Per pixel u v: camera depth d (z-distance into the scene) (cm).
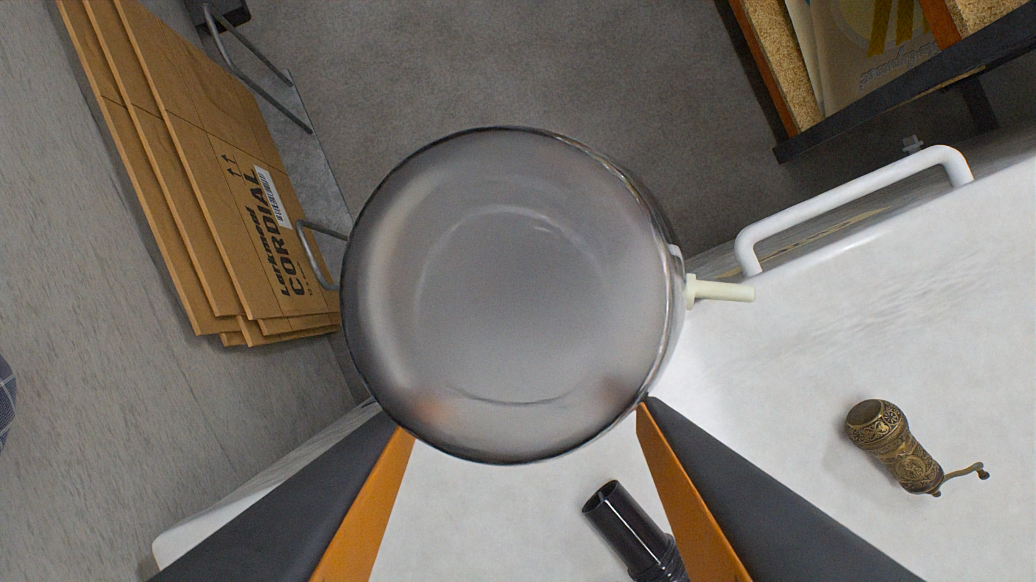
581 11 144.0
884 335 55.7
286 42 144.4
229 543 8.3
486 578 55.6
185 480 72.1
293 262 120.3
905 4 117.3
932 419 55.5
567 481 55.7
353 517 9.3
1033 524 55.3
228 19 140.2
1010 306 55.7
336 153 143.8
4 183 63.9
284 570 7.7
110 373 67.4
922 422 55.5
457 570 55.6
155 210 83.9
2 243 60.3
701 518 9.3
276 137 142.9
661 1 143.9
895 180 58.9
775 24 129.6
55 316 63.0
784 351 55.7
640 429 14.0
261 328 97.0
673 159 143.2
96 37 88.4
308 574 7.9
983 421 55.5
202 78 114.2
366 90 144.0
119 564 57.7
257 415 95.4
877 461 55.5
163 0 131.8
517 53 143.9
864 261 55.8
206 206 92.5
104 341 68.6
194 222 90.3
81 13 87.0
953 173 58.9
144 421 69.5
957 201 55.9
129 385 69.6
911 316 55.7
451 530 55.7
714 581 8.6
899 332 55.7
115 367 68.6
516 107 143.7
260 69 144.3
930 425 55.5
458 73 143.9
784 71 129.4
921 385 55.6
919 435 55.5
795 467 55.6
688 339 55.8
